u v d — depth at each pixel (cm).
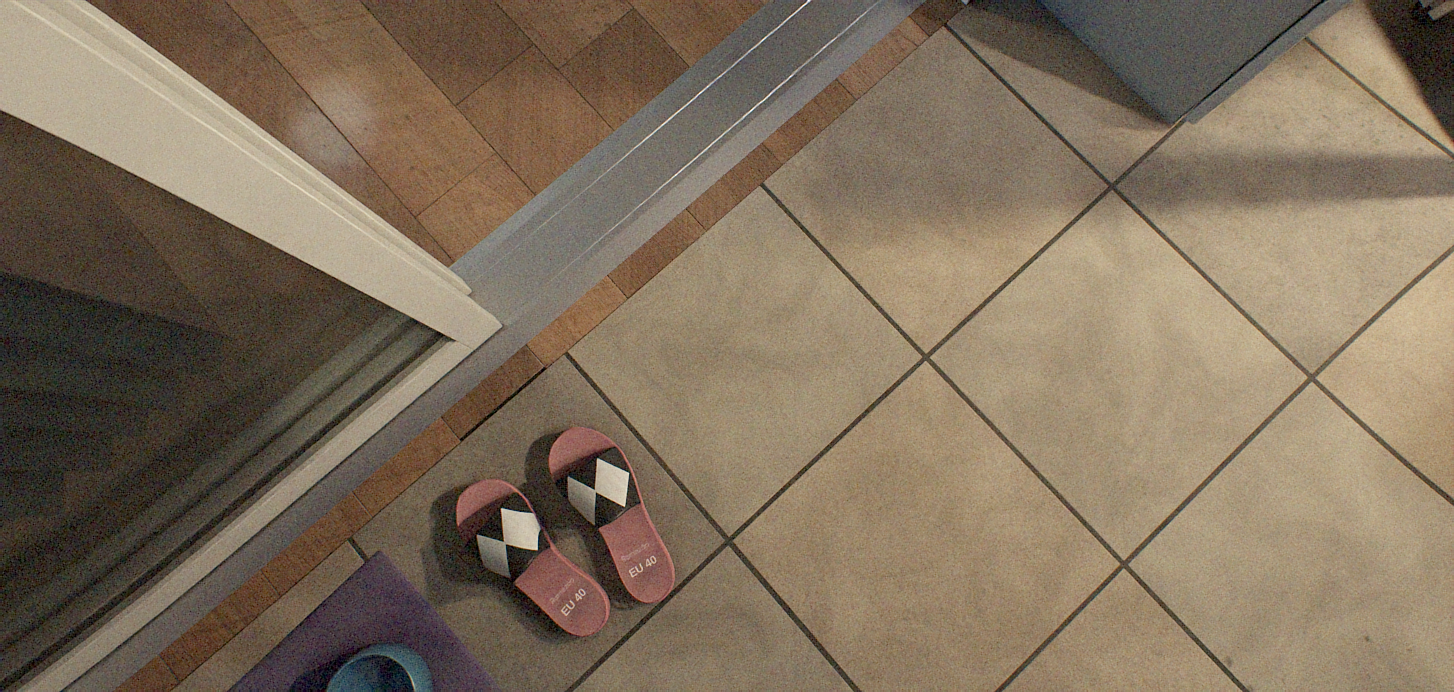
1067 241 132.7
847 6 139.6
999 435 127.2
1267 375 128.9
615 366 129.0
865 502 125.3
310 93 137.3
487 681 120.6
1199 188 134.3
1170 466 126.4
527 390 128.3
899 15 139.8
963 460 126.4
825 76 137.7
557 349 129.6
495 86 137.6
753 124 135.9
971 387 128.5
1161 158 135.2
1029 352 129.5
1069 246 132.6
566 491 120.8
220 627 122.2
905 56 138.6
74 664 115.6
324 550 124.1
